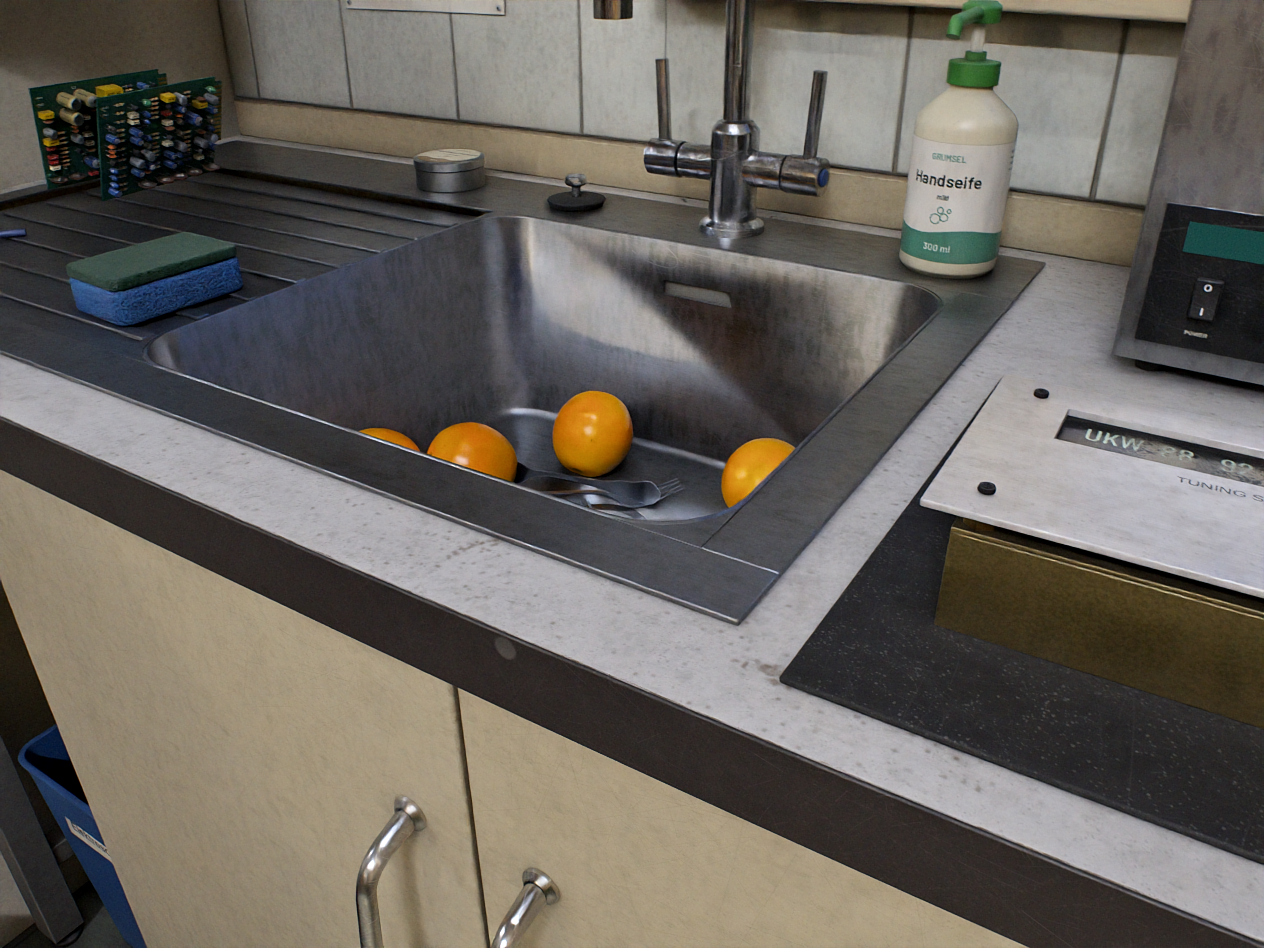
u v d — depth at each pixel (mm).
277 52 1115
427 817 505
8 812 1100
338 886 603
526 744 430
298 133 1134
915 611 368
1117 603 320
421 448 843
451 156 925
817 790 311
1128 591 317
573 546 407
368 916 496
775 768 317
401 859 541
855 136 810
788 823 324
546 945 497
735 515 427
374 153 1084
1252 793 289
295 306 698
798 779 313
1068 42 700
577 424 782
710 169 778
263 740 571
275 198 938
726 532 415
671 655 352
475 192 916
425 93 1027
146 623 591
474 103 1000
